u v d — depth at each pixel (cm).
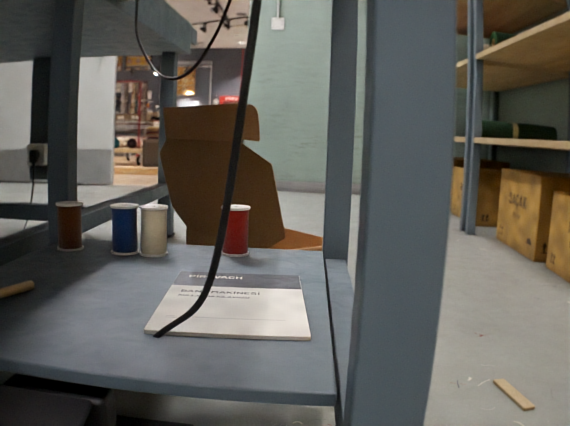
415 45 23.6
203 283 62.2
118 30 143.7
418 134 24.2
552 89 250.5
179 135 145.3
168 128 149.7
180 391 37.5
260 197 124.5
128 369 38.9
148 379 37.6
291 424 71.1
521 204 189.4
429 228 24.8
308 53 356.8
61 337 43.9
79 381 37.9
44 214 129.5
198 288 60.1
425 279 25.2
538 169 271.0
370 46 25.1
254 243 132.9
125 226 75.4
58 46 81.5
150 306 54.1
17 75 363.3
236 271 69.9
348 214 83.2
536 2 226.7
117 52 186.5
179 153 148.4
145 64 1624.2
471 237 219.6
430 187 24.5
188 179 149.1
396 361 25.9
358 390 26.2
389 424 26.4
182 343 44.9
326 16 352.2
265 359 42.5
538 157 271.1
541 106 265.8
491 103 351.5
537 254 174.6
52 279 61.2
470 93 225.1
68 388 41.0
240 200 131.2
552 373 85.5
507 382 81.7
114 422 42.1
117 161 664.0
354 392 26.3
